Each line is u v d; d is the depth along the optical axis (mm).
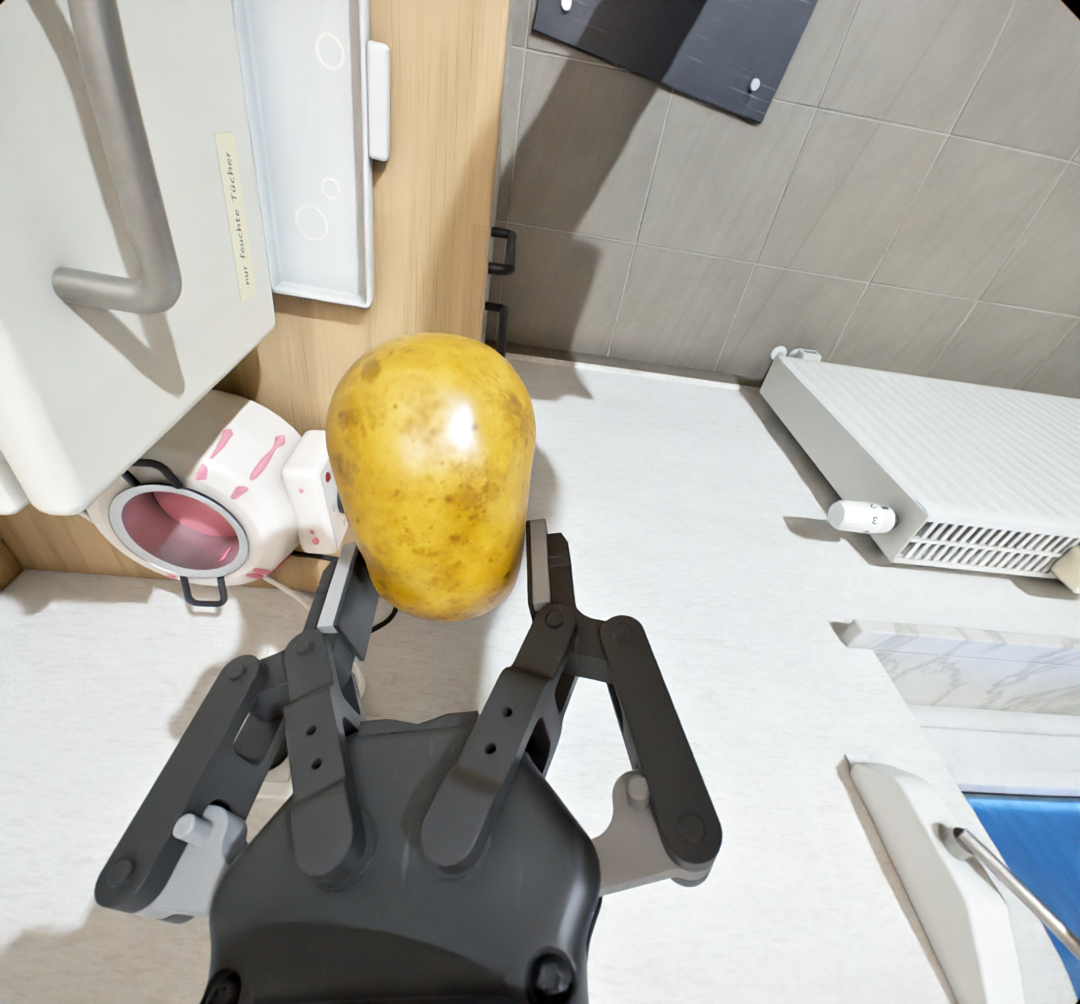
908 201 1150
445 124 344
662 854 108
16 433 180
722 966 418
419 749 125
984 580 873
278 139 345
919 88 1024
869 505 796
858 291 1274
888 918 463
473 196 371
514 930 97
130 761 469
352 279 403
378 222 380
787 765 561
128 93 149
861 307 1300
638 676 129
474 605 163
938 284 1267
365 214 361
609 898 442
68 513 205
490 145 352
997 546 798
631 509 878
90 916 386
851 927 453
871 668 685
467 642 623
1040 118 1057
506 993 90
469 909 101
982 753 734
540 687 126
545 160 1088
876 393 1117
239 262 303
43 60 163
